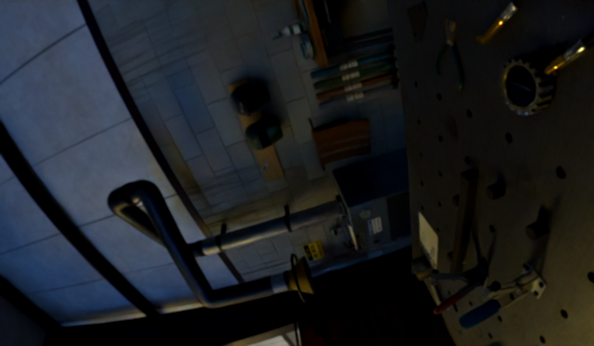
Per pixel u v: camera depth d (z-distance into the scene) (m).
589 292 0.240
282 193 2.678
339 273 3.255
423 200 0.801
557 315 0.304
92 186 2.471
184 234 2.964
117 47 1.776
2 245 2.680
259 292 1.974
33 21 1.616
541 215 0.321
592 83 0.195
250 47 1.963
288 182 2.624
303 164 2.552
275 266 3.211
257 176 2.540
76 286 3.215
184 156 2.326
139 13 1.692
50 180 2.370
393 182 2.186
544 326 0.335
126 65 1.858
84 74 1.944
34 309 3.344
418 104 0.641
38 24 1.643
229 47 1.939
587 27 0.179
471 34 0.363
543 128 0.283
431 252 0.842
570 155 0.249
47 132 2.115
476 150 0.455
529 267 0.362
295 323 2.829
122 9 1.648
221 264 3.315
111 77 1.872
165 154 2.286
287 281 1.971
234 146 2.353
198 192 2.532
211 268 3.322
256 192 2.628
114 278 3.155
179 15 1.757
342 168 2.550
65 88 1.957
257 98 1.983
